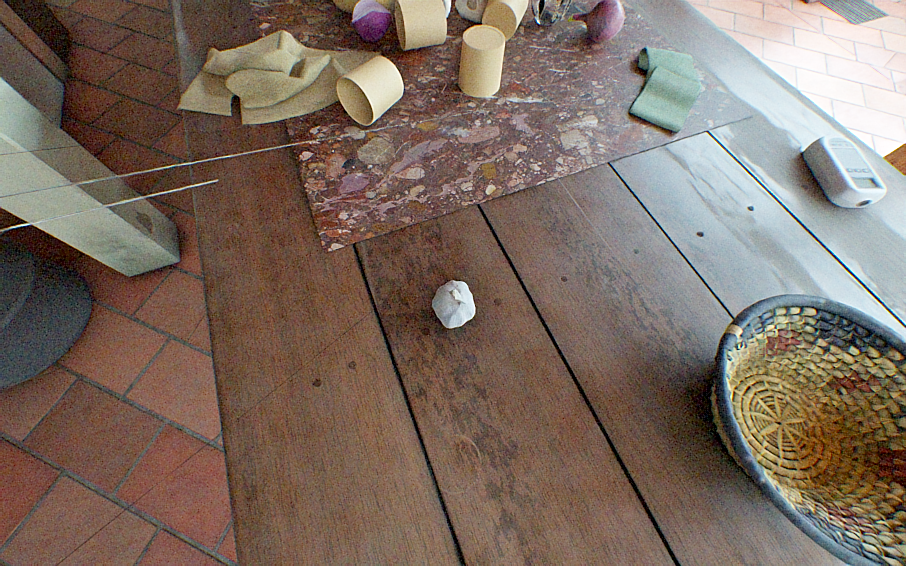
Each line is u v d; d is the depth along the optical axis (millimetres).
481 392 416
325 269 481
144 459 1059
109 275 1322
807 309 389
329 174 554
